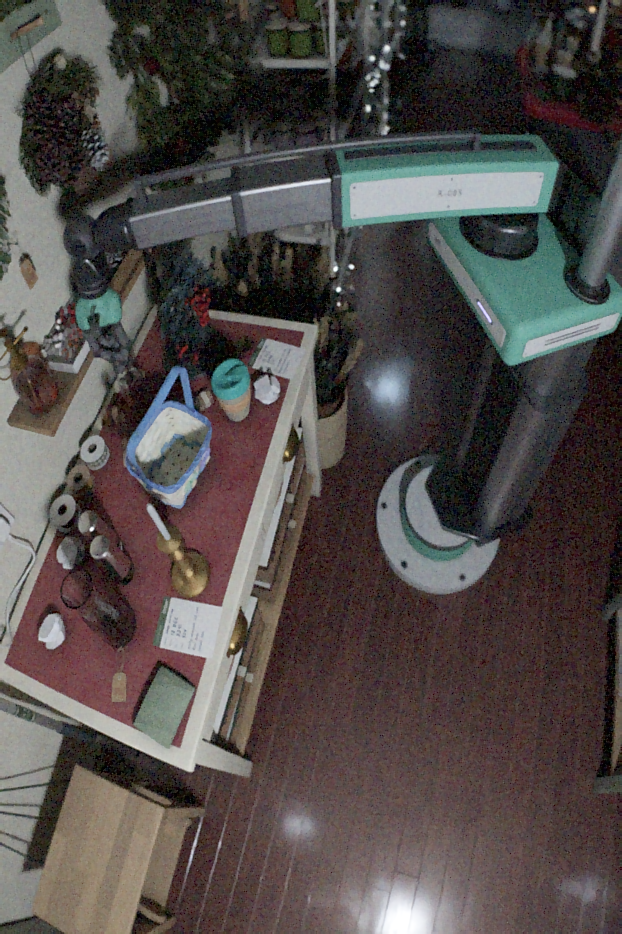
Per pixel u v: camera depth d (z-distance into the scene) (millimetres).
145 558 1080
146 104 1100
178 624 1005
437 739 1505
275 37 1436
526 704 1514
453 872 1313
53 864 1033
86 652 994
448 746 1490
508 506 1533
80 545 1088
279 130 1689
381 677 1618
